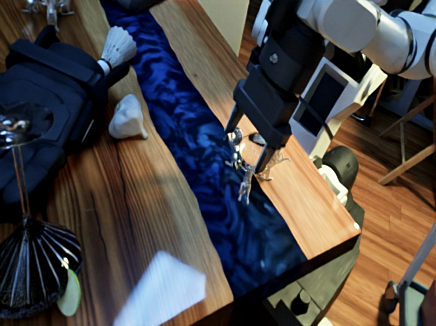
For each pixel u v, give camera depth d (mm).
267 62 598
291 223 689
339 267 1437
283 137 627
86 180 629
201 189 681
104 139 696
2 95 608
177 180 680
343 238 702
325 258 692
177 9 1092
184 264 578
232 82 931
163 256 577
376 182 2114
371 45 636
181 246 596
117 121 672
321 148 1098
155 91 825
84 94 654
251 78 641
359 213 1657
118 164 667
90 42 874
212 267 588
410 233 1928
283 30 570
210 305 549
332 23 546
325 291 1352
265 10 1149
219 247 614
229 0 1835
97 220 587
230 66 976
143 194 640
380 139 2407
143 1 1011
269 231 663
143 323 509
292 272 639
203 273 577
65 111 618
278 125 630
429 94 2680
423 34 691
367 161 2217
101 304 511
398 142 2443
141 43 929
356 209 1667
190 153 732
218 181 705
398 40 655
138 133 711
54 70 656
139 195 637
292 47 574
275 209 700
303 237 676
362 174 2125
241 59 2566
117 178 647
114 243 570
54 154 579
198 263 585
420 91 2703
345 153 1578
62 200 594
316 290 1344
